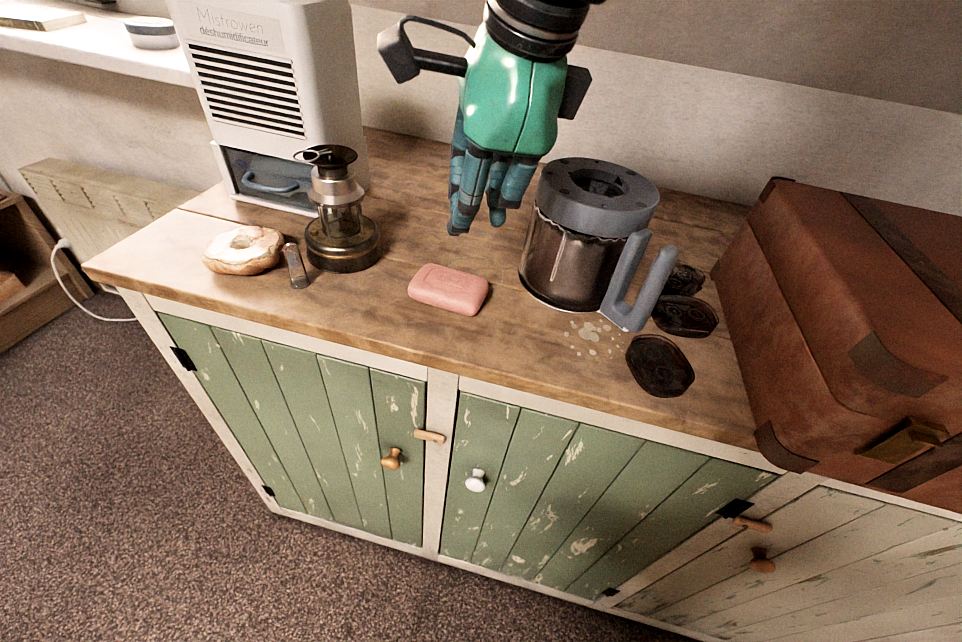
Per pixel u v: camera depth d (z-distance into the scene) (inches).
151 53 28.21
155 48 28.84
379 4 28.49
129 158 43.41
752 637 34.45
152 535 39.66
